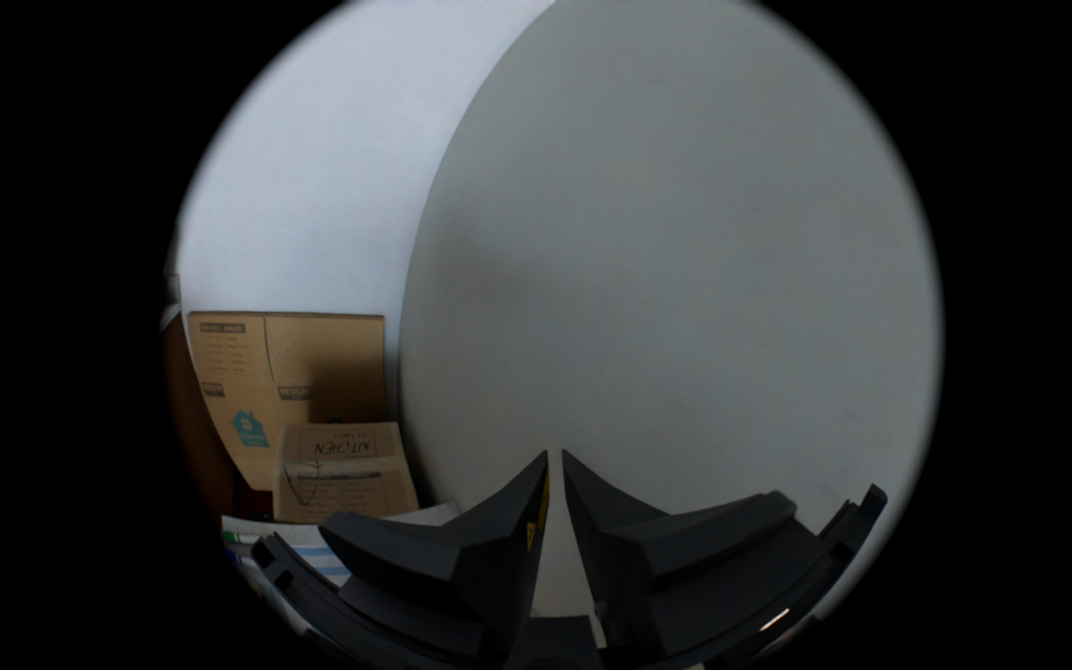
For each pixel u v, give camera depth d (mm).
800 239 55
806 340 57
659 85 89
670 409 105
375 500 338
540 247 178
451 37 226
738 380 81
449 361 317
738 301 82
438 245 393
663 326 110
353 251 501
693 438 94
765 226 68
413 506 383
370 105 272
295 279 386
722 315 88
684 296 101
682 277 102
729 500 74
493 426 227
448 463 351
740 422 78
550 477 166
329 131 238
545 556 169
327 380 537
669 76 80
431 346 390
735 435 79
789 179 51
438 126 453
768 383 70
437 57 270
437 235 408
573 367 152
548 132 175
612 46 105
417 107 371
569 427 153
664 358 109
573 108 151
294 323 406
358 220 466
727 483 77
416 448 587
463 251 293
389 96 289
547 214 173
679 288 103
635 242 120
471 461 274
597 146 135
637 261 120
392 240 574
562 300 160
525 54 243
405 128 396
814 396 52
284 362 396
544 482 71
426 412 438
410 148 447
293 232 322
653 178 108
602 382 136
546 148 176
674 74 77
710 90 64
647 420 114
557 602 153
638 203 117
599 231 138
